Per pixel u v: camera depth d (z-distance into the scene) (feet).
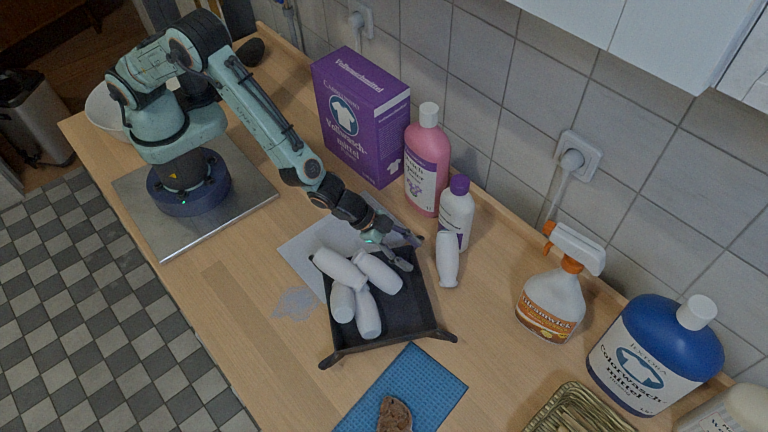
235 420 5.470
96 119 3.784
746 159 2.125
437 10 3.106
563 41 2.512
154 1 2.677
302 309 3.024
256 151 3.867
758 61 0.995
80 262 6.790
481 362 2.798
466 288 3.088
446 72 3.376
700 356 2.065
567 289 2.455
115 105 4.027
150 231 3.358
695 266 2.650
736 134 2.099
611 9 1.104
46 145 7.425
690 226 2.534
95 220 7.231
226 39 2.106
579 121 2.717
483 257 3.223
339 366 2.804
